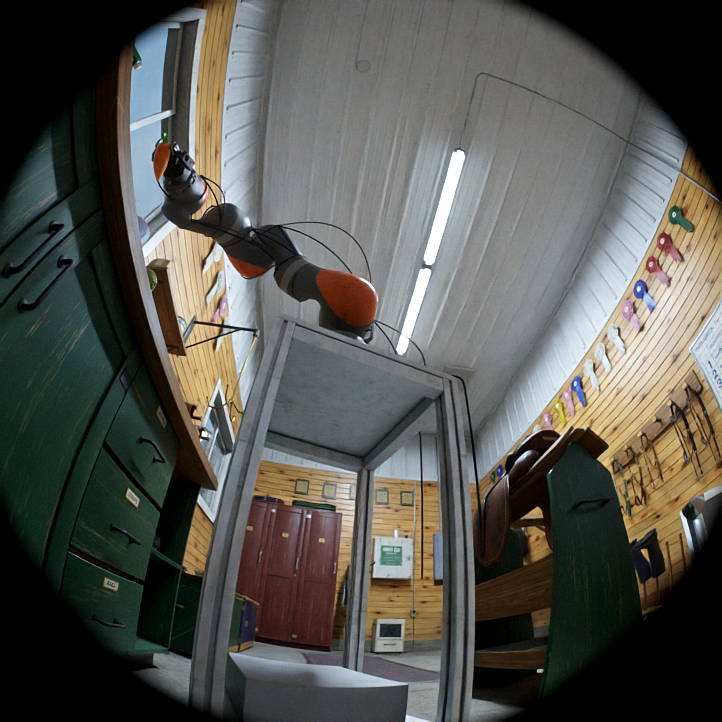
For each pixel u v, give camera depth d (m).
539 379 4.116
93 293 0.510
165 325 1.687
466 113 2.472
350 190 3.133
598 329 3.025
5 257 0.255
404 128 2.648
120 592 0.556
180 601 1.263
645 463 2.063
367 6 1.751
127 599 0.580
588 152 2.485
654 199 2.064
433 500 5.105
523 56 1.927
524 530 3.543
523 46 1.835
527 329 4.193
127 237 0.522
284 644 2.980
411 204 3.201
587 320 3.237
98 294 0.527
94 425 0.545
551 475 0.994
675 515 1.538
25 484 0.322
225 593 0.344
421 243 3.493
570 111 2.223
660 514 1.706
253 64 1.957
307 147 2.826
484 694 0.795
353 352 0.719
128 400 0.685
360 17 1.844
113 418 0.625
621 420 2.502
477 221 3.258
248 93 2.121
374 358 0.734
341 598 3.886
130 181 0.471
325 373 0.801
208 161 1.931
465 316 4.129
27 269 0.310
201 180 0.892
